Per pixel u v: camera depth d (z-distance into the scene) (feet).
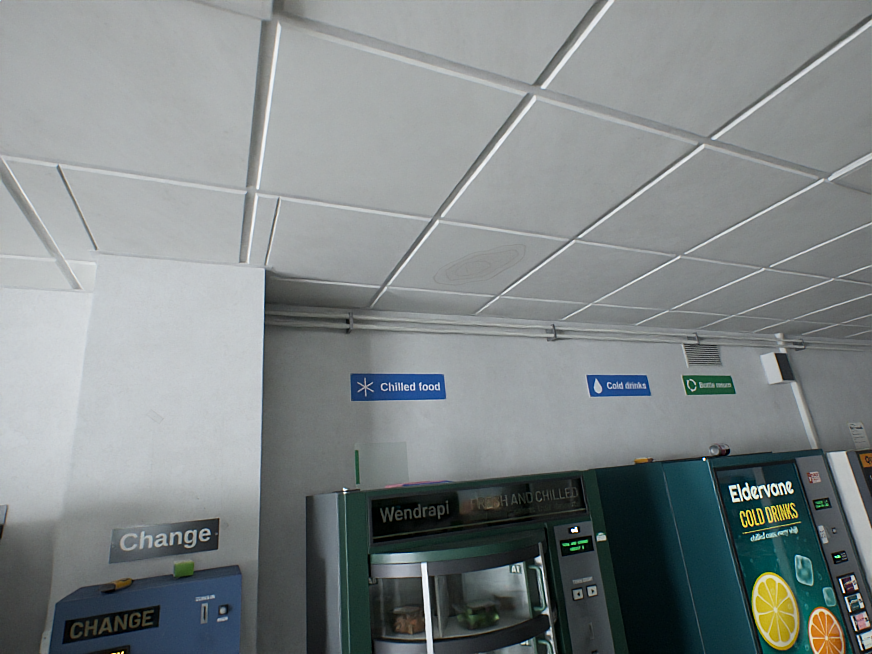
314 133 4.022
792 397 11.892
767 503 6.696
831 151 4.947
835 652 6.315
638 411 9.728
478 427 8.172
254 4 2.871
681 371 10.605
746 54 3.645
